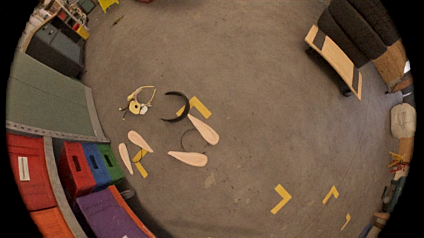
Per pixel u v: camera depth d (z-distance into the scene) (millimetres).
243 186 500
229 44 662
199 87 621
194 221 480
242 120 564
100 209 264
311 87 554
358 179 355
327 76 552
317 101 533
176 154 548
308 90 553
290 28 657
